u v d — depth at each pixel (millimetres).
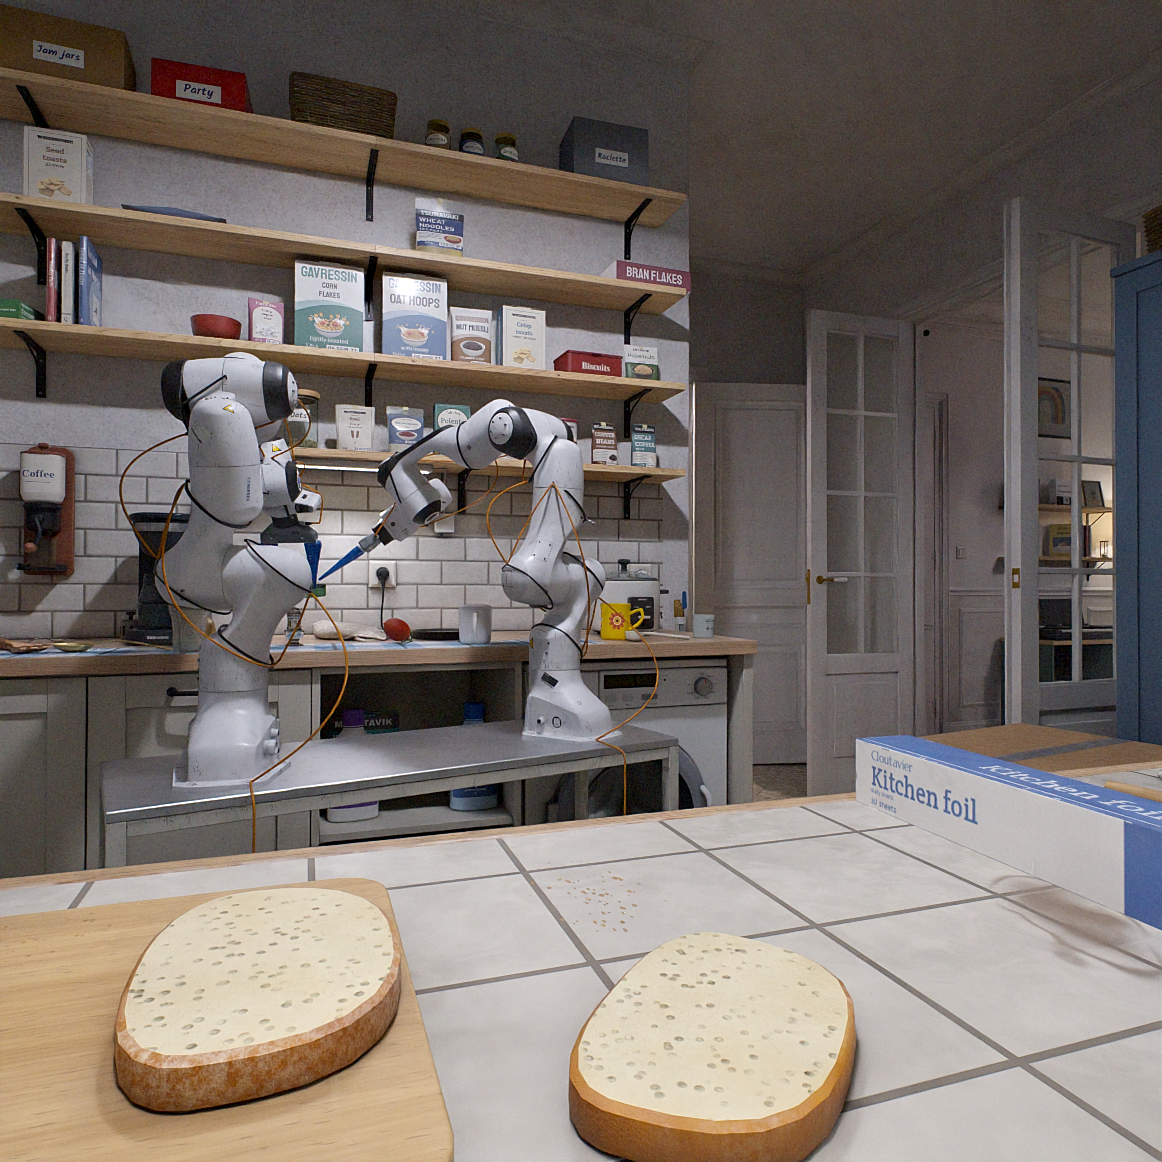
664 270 2572
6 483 2135
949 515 5270
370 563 2437
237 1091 207
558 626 1679
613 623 2184
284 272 2376
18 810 1639
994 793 446
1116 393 2543
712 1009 262
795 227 4239
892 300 4177
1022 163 3423
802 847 467
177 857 1736
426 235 2381
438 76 2536
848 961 326
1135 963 325
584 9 2635
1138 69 2910
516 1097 239
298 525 1884
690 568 4672
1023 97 3104
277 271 2370
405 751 1519
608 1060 234
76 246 2197
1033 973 316
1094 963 325
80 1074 220
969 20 2681
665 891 399
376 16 2473
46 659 1634
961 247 3739
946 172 3669
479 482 2565
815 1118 215
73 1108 206
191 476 1299
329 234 2420
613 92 2737
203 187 2305
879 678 3955
